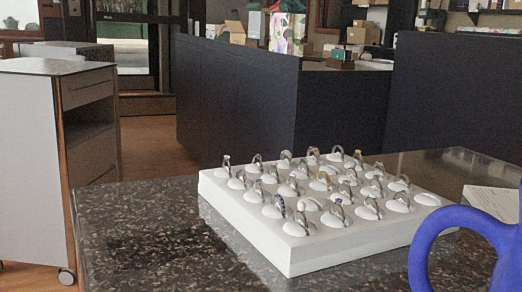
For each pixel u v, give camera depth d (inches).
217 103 108.97
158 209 17.34
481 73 63.34
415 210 15.84
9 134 65.93
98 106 80.27
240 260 14.04
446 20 143.87
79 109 80.93
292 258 13.06
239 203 15.73
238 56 94.33
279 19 80.86
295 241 13.19
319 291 12.66
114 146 81.68
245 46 90.90
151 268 13.35
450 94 68.56
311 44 104.72
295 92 73.89
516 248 7.96
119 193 18.64
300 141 76.63
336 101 77.44
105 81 73.99
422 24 151.65
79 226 15.81
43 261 71.79
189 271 13.30
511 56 59.03
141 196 18.46
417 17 153.04
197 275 13.12
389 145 82.05
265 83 83.85
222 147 108.41
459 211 8.76
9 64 69.26
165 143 153.95
